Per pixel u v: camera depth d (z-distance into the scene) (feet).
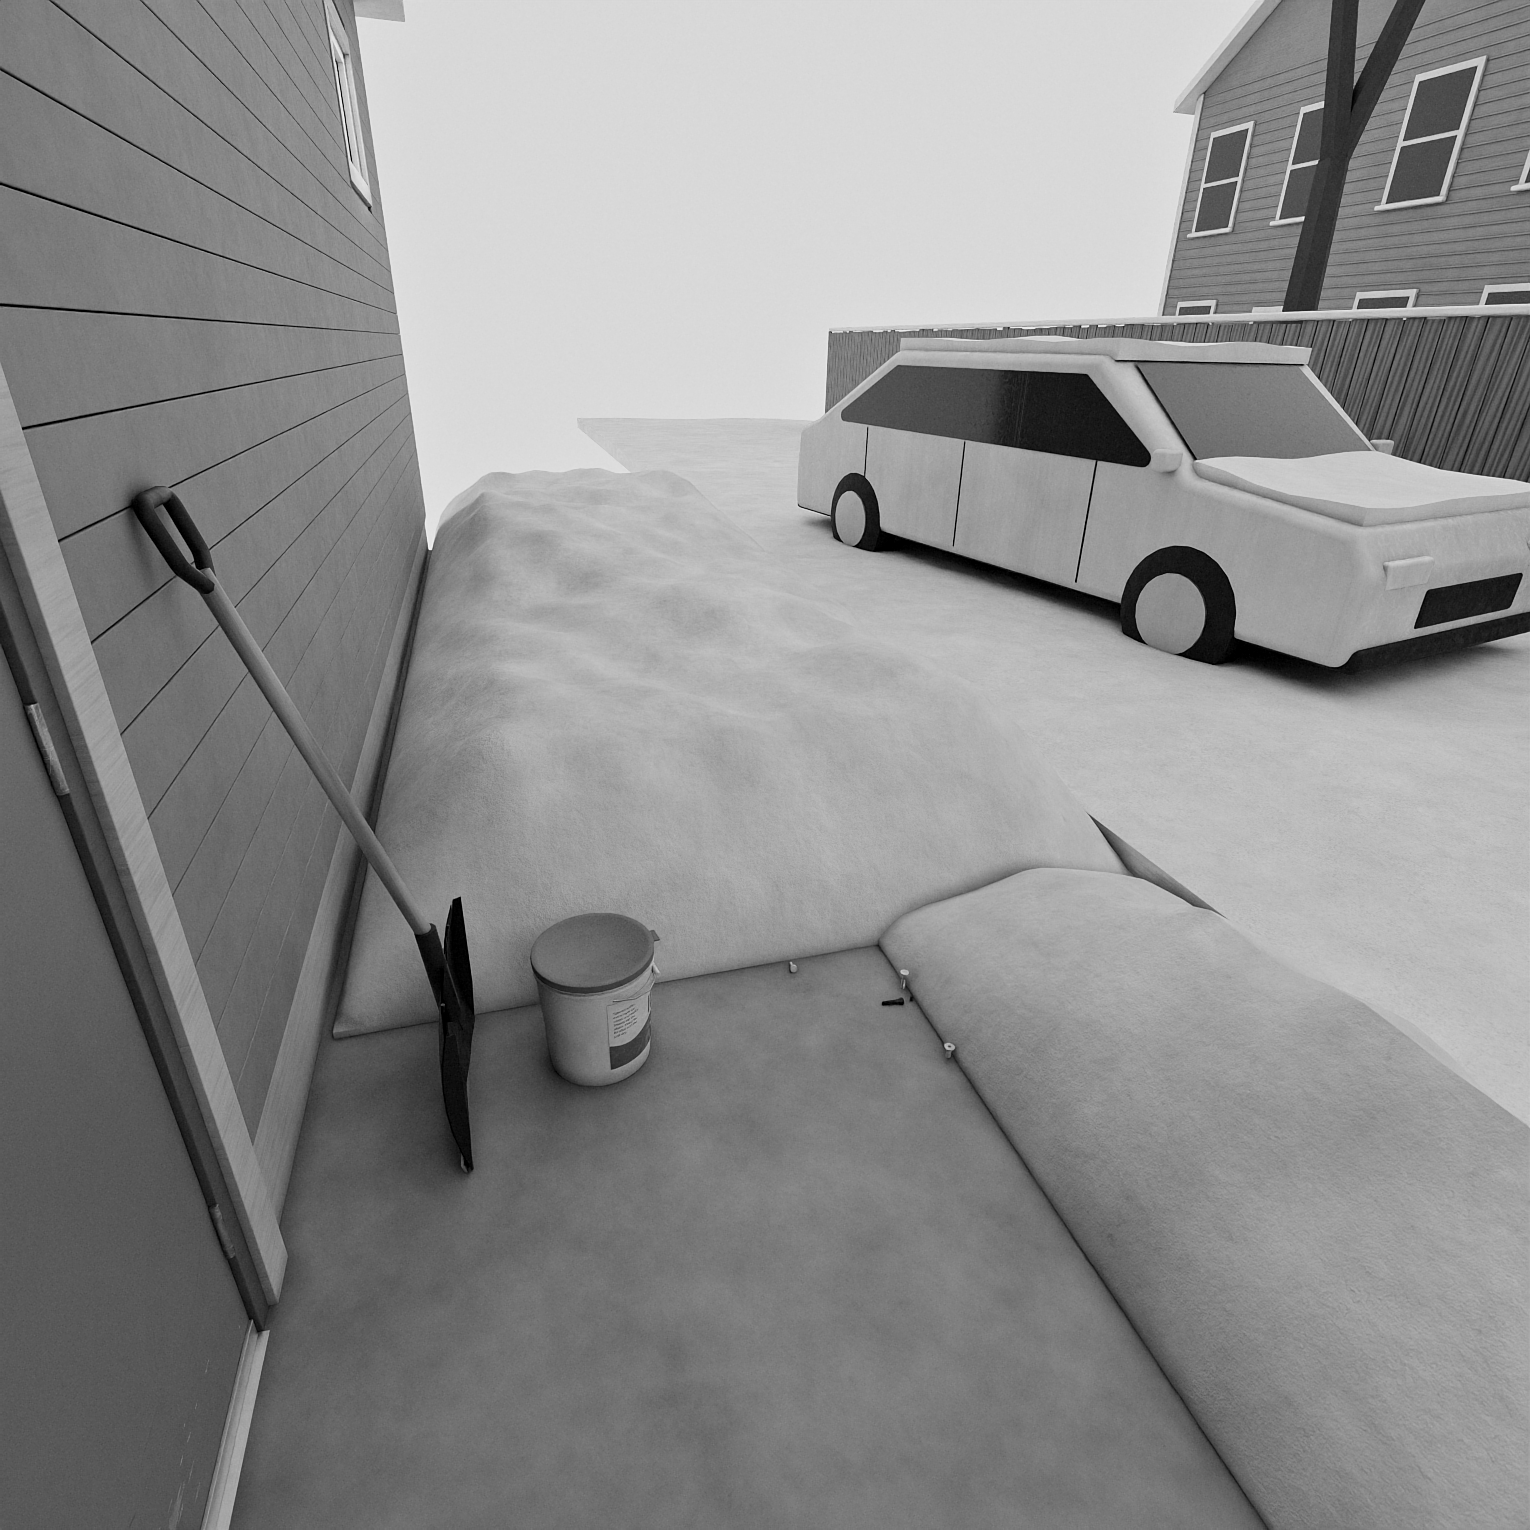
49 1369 2.875
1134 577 14.799
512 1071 6.445
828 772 8.273
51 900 3.192
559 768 7.653
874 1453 4.267
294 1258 5.101
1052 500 16.080
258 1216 4.700
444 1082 5.300
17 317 3.284
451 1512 4.014
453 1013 5.920
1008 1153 5.886
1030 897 7.233
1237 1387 4.301
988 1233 5.348
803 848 7.811
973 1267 5.147
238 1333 4.480
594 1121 6.048
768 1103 6.228
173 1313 3.791
